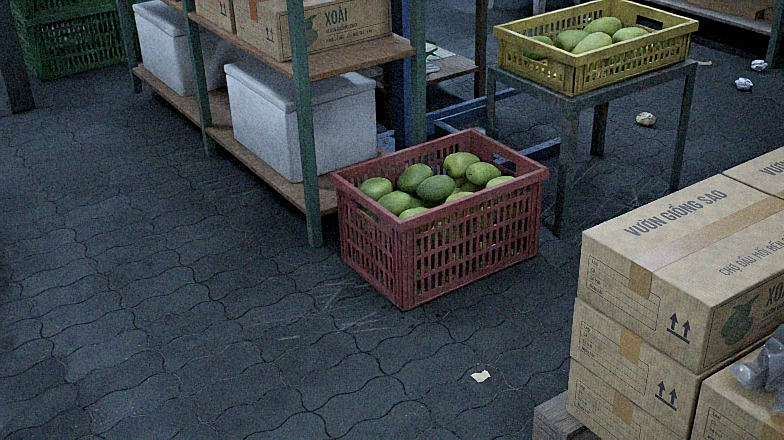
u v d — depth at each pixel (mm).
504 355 2234
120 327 2392
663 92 3706
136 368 2238
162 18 3513
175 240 2783
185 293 2523
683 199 1731
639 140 3307
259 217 2893
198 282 2571
